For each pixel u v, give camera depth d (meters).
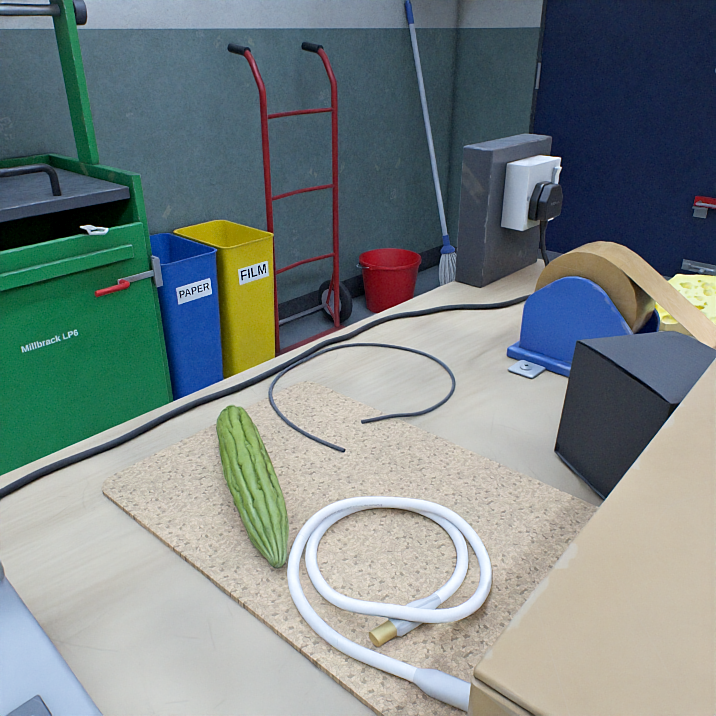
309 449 0.567
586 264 0.655
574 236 3.173
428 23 3.076
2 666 0.340
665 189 2.821
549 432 0.596
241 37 2.376
